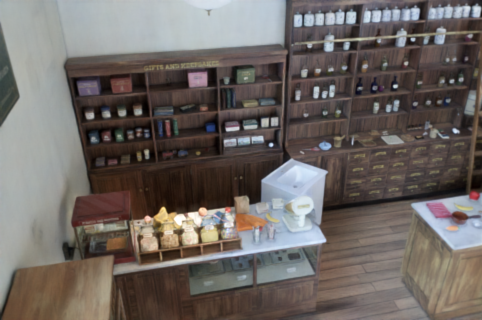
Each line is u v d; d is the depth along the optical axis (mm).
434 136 5354
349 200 5542
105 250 3436
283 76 4711
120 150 4995
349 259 4786
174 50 4607
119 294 2378
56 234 3195
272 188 4529
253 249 3596
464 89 5423
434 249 3831
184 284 3640
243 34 4678
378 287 4417
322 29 4801
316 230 3805
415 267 4169
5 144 2354
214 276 3939
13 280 2231
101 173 4753
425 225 3944
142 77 4644
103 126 4816
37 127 3024
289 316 4110
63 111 3934
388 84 5311
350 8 4753
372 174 5416
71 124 4226
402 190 5649
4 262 2141
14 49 2699
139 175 4876
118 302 2321
